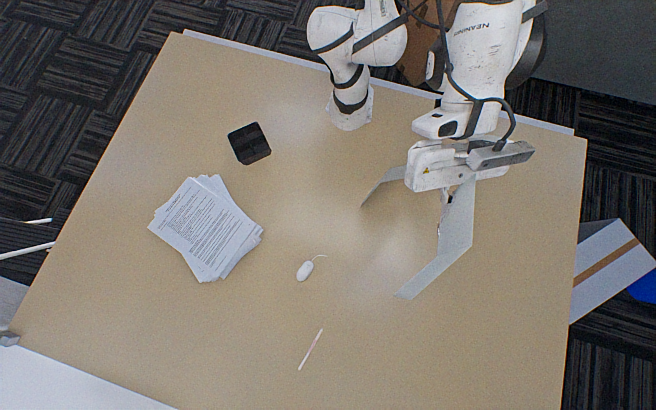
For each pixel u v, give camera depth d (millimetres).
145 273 812
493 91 340
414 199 851
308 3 2066
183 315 781
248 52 998
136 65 1959
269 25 2023
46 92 1919
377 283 792
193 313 782
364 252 815
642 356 1446
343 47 577
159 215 779
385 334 759
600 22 1426
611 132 1762
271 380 737
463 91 323
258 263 813
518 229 822
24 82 1943
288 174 880
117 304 792
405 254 811
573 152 879
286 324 770
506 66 325
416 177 413
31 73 1960
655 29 1383
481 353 743
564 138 891
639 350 1454
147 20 2056
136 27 2042
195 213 778
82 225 852
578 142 887
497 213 836
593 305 1235
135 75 1939
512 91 1848
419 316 769
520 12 301
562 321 758
